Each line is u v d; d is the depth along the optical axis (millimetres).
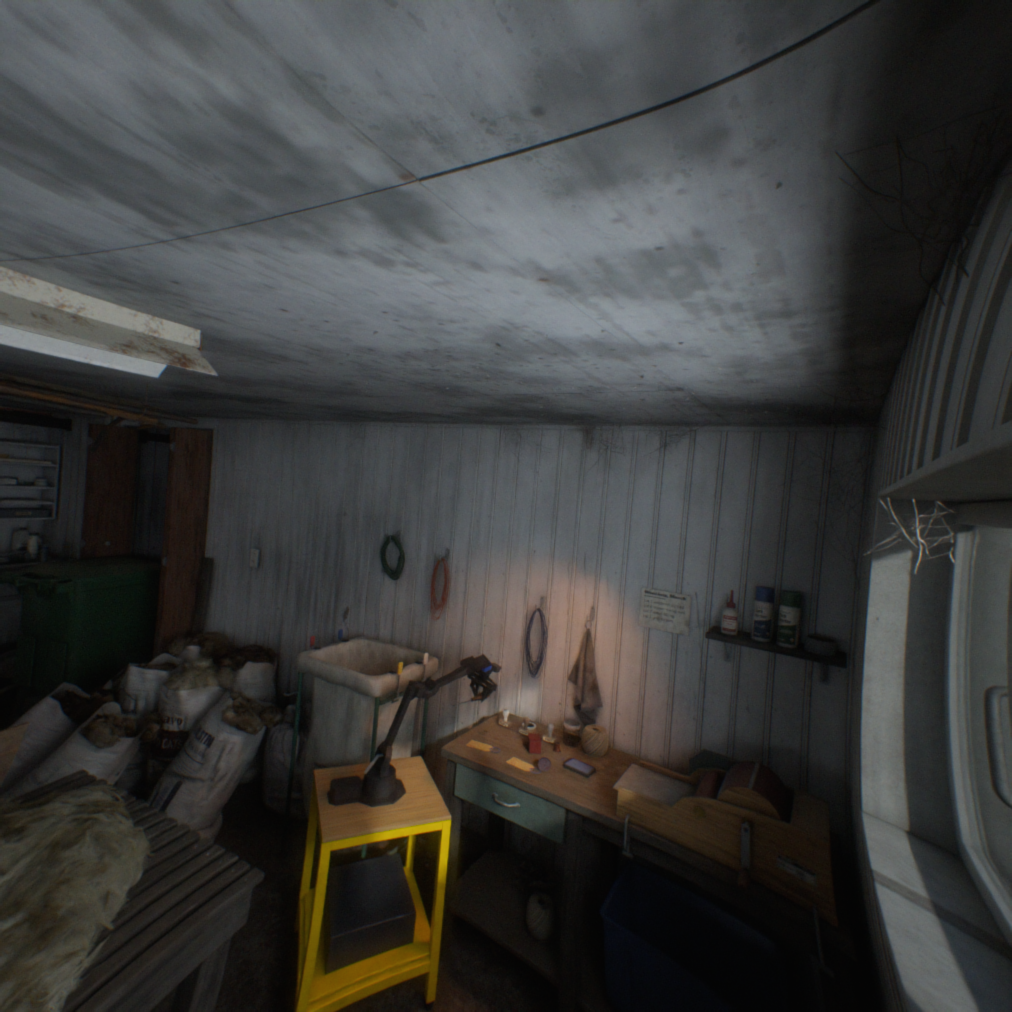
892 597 1227
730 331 1051
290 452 3730
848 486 2012
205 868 1615
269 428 3844
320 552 3563
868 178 574
